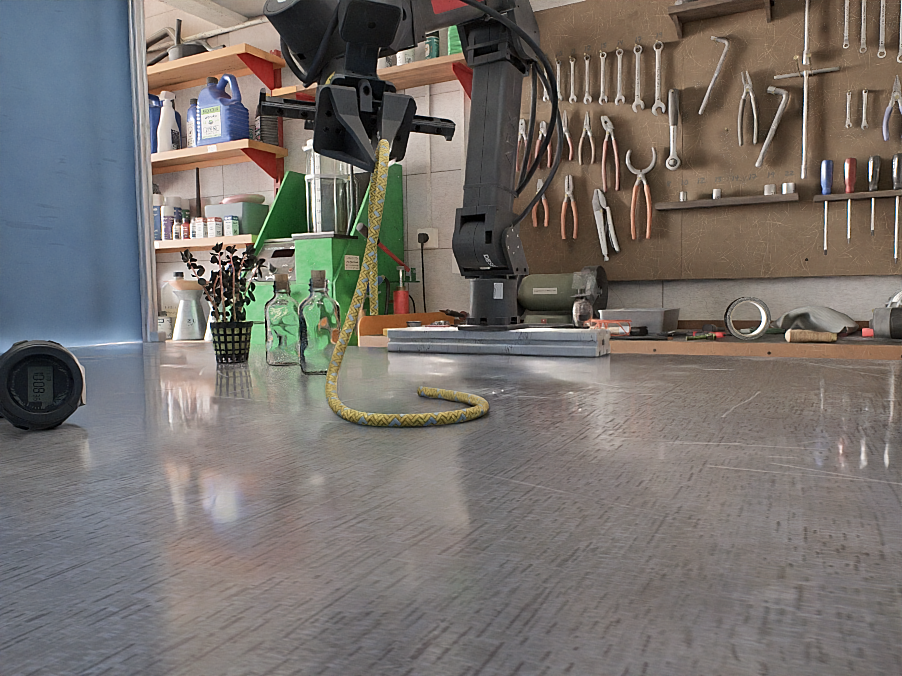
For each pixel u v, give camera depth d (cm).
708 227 224.3
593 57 238.0
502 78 88.8
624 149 235.2
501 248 88.0
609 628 16.0
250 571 19.7
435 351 94.1
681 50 224.5
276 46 307.0
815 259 210.6
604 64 235.6
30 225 111.4
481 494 27.0
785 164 212.7
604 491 27.1
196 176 319.5
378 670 14.4
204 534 22.8
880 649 14.9
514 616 16.7
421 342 95.6
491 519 24.0
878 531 22.2
